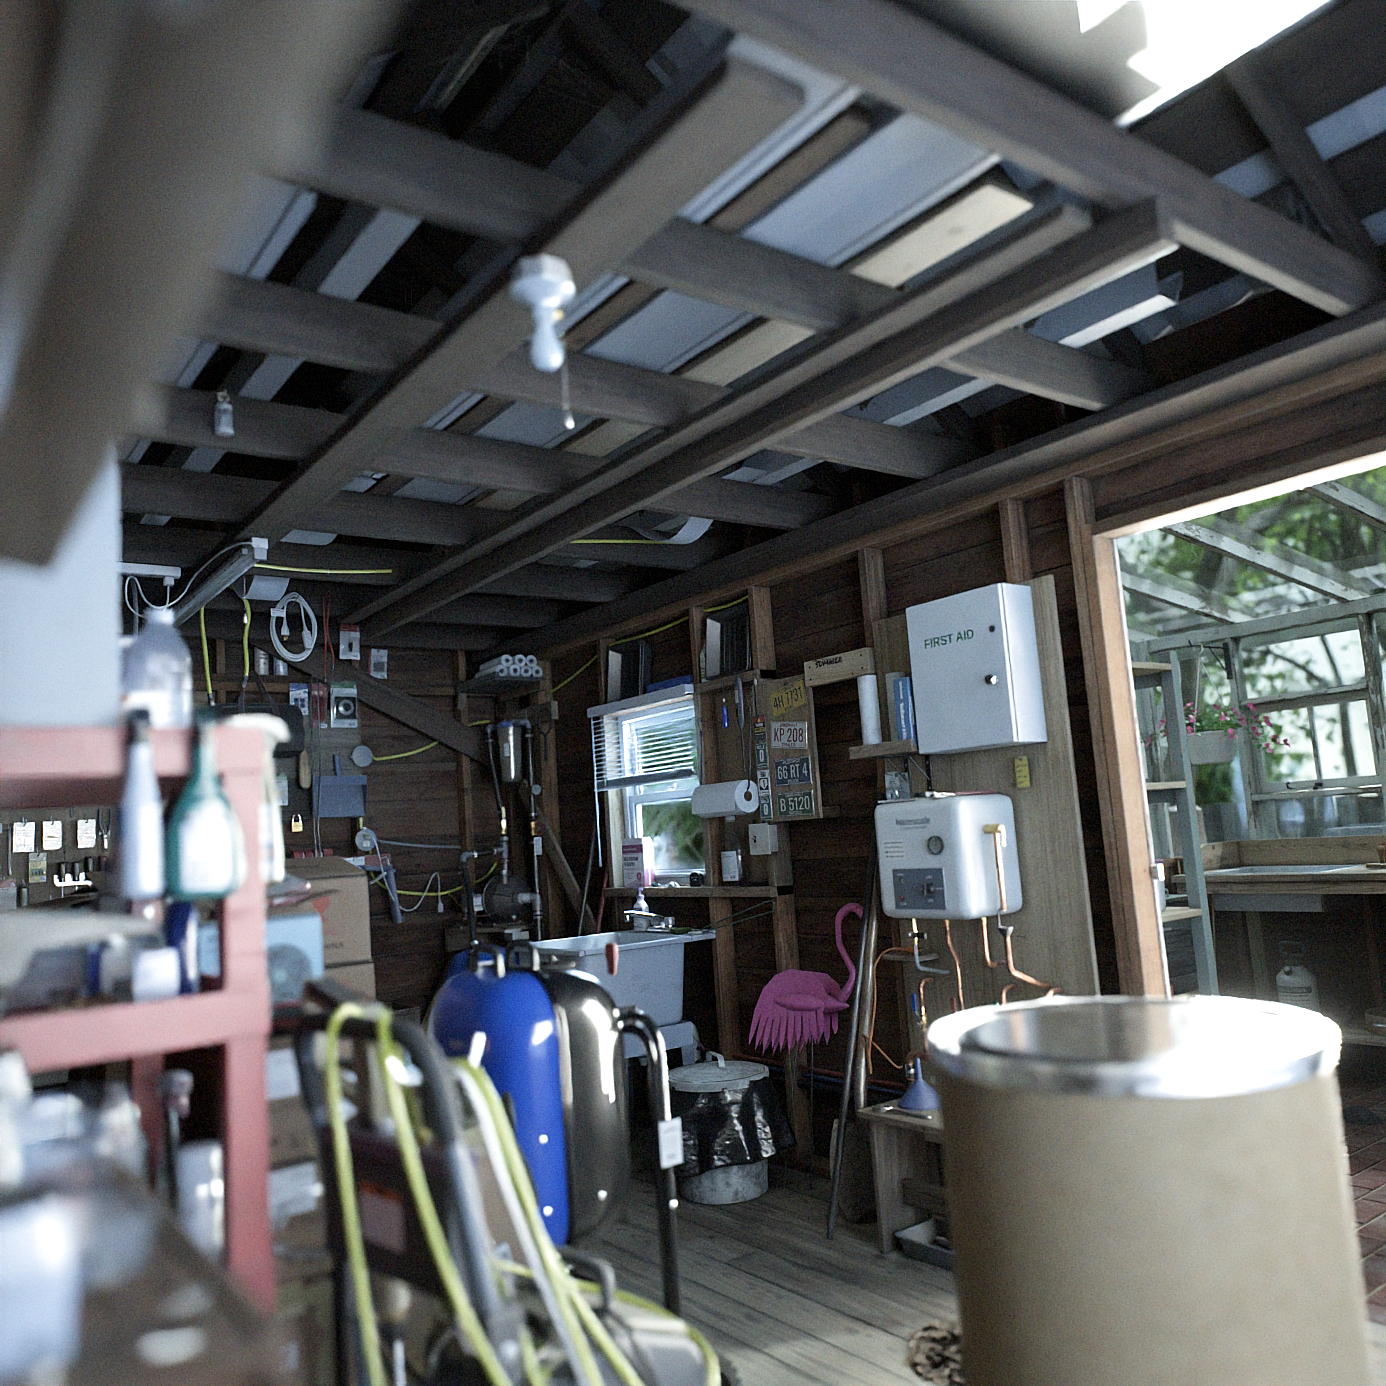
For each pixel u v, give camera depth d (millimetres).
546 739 5551
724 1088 3820
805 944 4244
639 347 2710
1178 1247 1419
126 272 514
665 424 2842
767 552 4051
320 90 406
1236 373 2665
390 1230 1550
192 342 2528
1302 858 5389
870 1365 2602
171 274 516
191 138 430
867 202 2156
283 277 4079
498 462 3240
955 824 3201
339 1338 1965
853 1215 3553
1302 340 2543
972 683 3306
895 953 3637
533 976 2420
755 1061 4466
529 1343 1611
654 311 2542
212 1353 731
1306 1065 1485
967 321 2245
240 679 5288
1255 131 2568
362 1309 1463
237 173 449
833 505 4033
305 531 3761
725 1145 3764
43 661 1582
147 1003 1580
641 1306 1848
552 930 5622
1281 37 2406
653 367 2833
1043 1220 1498
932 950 3604
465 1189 1443
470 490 3697
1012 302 2157
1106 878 3229
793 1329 2817
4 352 1608
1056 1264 1483
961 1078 1627
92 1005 1746
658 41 2951
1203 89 2537
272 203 2020
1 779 1683
